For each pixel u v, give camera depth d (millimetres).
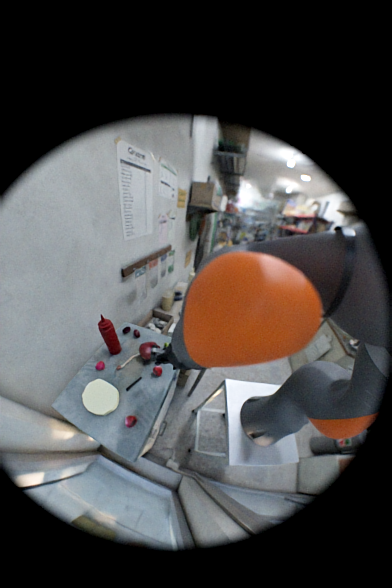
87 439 572
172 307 1276
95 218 402
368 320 76
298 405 354
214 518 215
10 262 227
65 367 503
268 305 75
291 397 354
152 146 431
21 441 242
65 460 381
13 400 305
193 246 1843
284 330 80
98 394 417
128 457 319
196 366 203
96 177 321
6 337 267
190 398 1433
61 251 346
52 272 345
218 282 102
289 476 862
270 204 5685
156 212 727
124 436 357
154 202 666
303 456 974
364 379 158
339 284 87
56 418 484
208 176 1300
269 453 445
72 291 439
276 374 1695
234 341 99
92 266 483
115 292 674
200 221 1367
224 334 101
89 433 347
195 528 240
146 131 351
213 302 104
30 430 271
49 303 370
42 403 418
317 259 107
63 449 412
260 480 875
